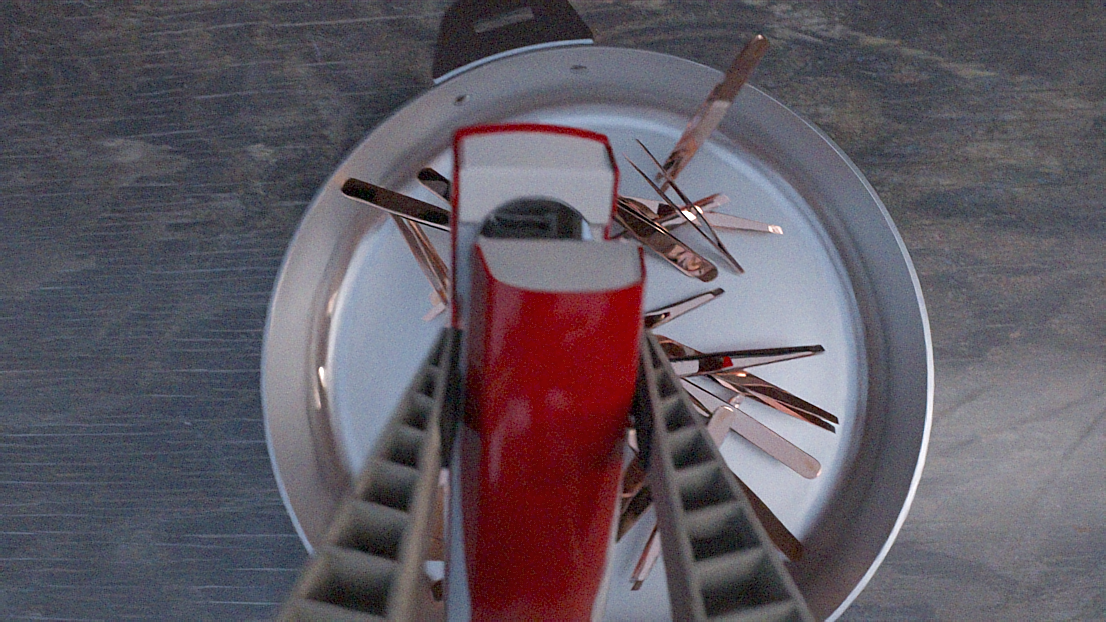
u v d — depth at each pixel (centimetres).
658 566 34.6
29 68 41.0
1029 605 33.2
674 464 13.8
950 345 34.8
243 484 37.1
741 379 33.3
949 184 35.7
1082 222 34.9
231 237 38.7
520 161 16.6
